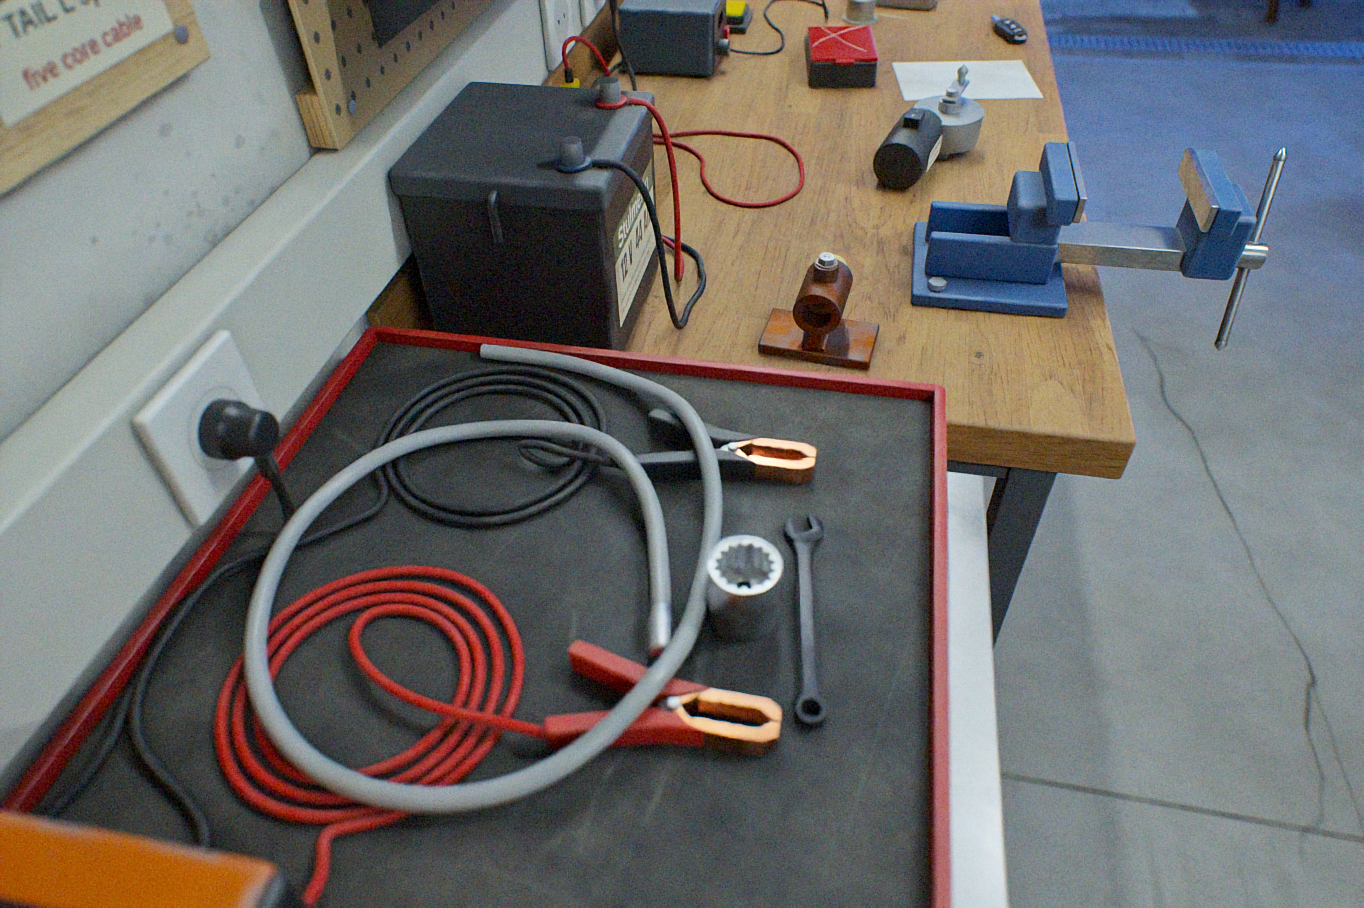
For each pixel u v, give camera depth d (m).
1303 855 1.375
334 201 0.654
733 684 0.508
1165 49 3.619
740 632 0.522
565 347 0.721
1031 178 0.851
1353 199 2.750
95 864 0.311
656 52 1.262
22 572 0.437
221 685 0.517
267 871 0.310
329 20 0.659
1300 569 1.758
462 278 0.772
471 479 0.630
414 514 0.608
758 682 0.509
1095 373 0.791
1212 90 3.336
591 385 0.701
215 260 0.587
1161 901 1.331
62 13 0.453
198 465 0.533
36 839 0.318
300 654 0.530
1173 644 1.643
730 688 0.507
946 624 0.522
